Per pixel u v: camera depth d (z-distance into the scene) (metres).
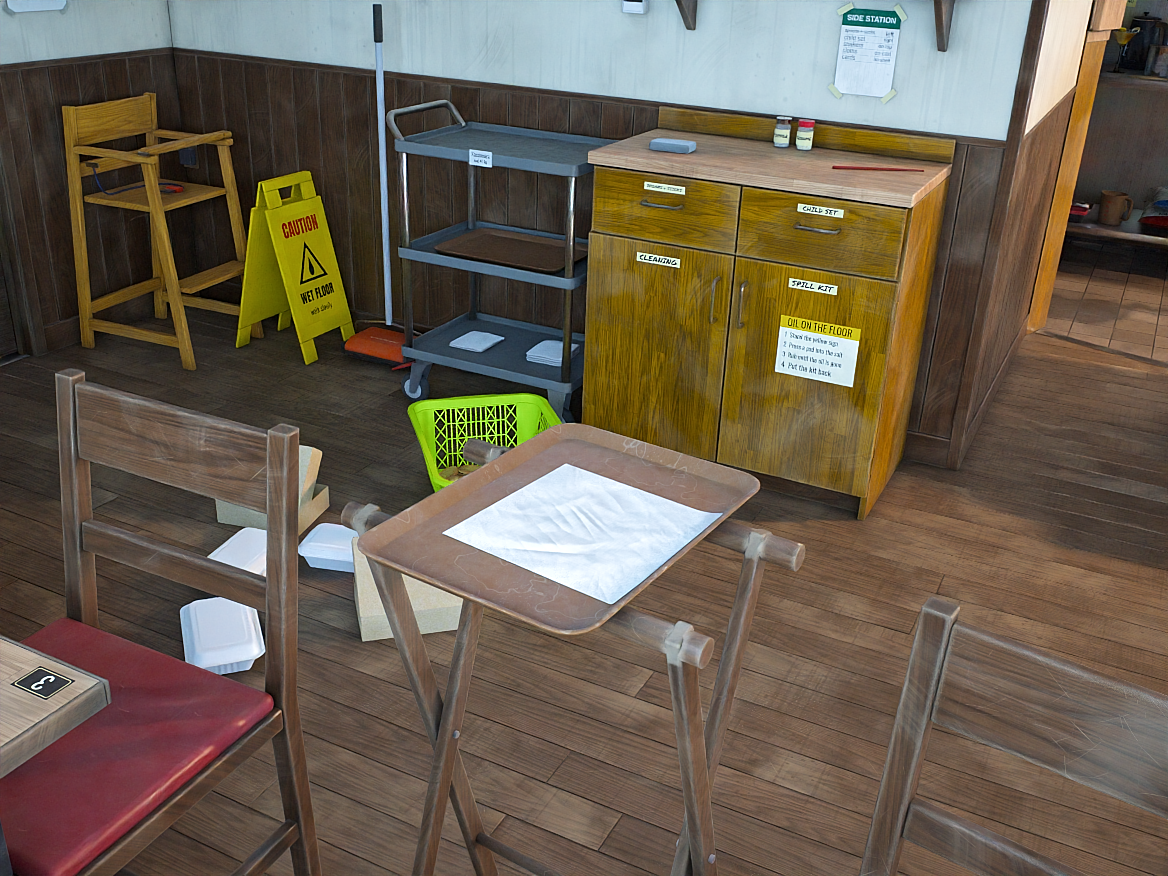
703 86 3.187
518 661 2.349
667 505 1.341
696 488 1.386
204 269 4.321
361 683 2.263
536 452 1.458
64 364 3.728
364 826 1.913
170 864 1.822
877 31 2.923
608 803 1.984
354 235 3.936
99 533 1.619
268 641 1.516
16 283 3.679
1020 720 1.086
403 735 2.126
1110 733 1.039
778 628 2.494
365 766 2.046
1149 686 2.353
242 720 1.472
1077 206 5.277
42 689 1.105
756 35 3.070
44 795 1.331
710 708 1.332
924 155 2.964
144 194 3.696
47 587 2.532
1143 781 1.031
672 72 3.213
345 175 3.861
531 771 2.051
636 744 2.128
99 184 3.628
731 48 3.113
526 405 3.103
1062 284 5.012
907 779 1.160
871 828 1.196
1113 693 1.030
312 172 3.921
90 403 1.561
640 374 3.080
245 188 4.084
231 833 1.887
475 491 1.356
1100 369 4.054
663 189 2.855
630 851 1.885
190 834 1.882
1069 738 1.062
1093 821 1.989
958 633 1.104
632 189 2.894
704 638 1.105
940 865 1.882
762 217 2.765
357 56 3.669
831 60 3.005
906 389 3.098
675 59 3.196
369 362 3.849
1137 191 5.527
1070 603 2.632
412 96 3.629
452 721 1.534
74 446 1.590
